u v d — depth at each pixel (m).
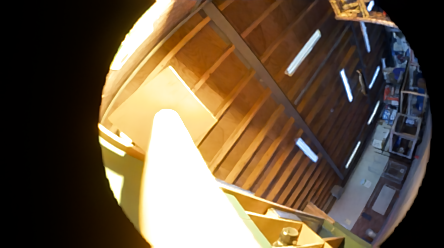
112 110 1.796
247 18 2.650
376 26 6.314
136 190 0.430
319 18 3.785
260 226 1.051
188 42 2.200
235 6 2.450
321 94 4.708
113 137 0.531
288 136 4.270
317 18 3.739
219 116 2.665
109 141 0.518
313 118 4.785
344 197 7.230
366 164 7.465
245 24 2.664
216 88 2.687
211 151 2.956
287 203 5.156
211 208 0.134
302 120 4.103
